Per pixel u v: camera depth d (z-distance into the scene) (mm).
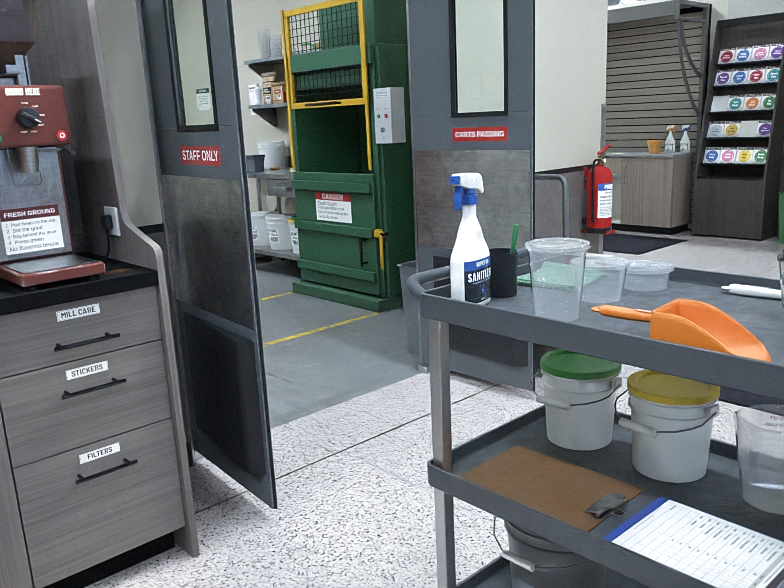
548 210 4190
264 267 6708
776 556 1248
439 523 1615
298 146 5425
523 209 3155
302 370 3887
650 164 7318
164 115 2514
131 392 2050
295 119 5374
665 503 1430
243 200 2175
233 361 2354
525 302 1504
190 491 2201
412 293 1553
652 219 7417
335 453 2902
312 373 3834
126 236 2140
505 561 1850
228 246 2308
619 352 1177
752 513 1392
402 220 5026
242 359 2321
